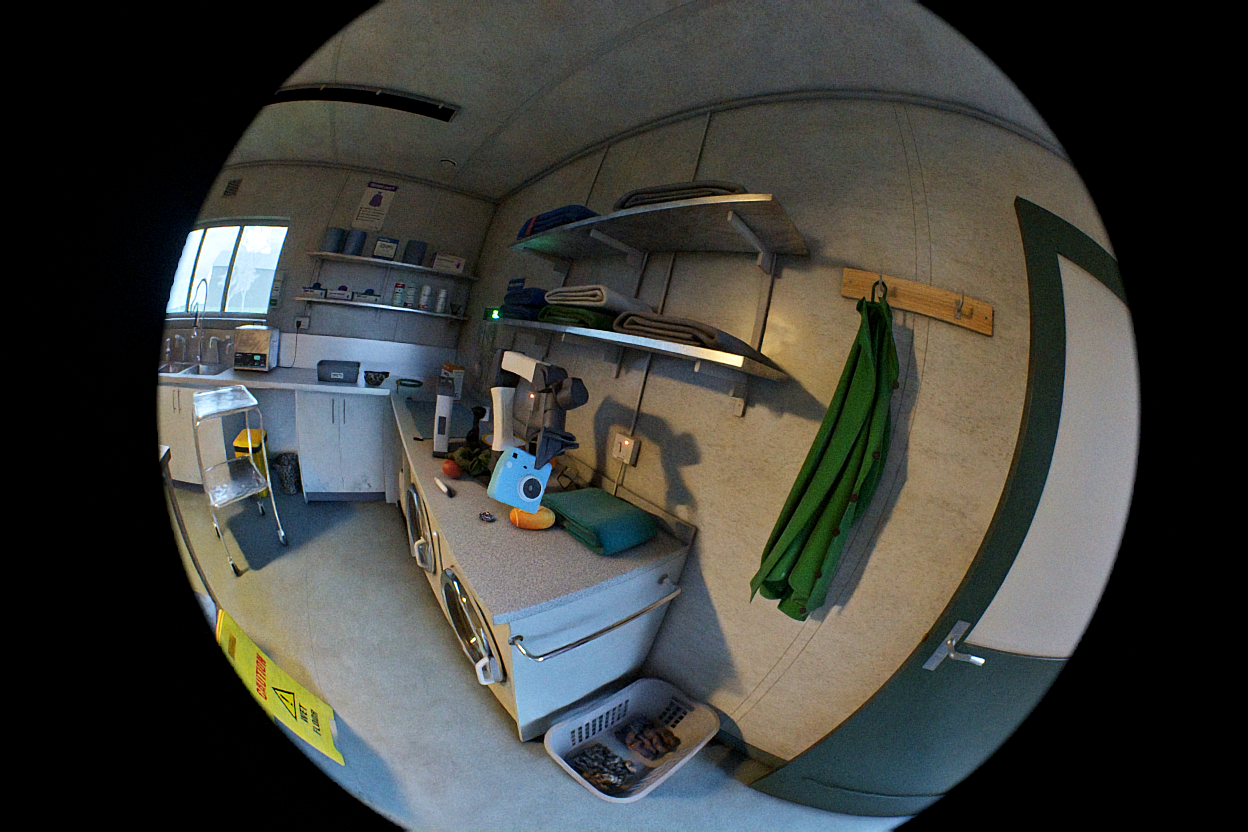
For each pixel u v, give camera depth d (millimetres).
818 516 622
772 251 809
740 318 910
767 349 857
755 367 631
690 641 950
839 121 622
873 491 627
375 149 1068
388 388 1731
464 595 739
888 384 562
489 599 522
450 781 303
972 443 476
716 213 677
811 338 775
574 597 638
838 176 673
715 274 965
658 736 783
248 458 747
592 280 1346
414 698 610
